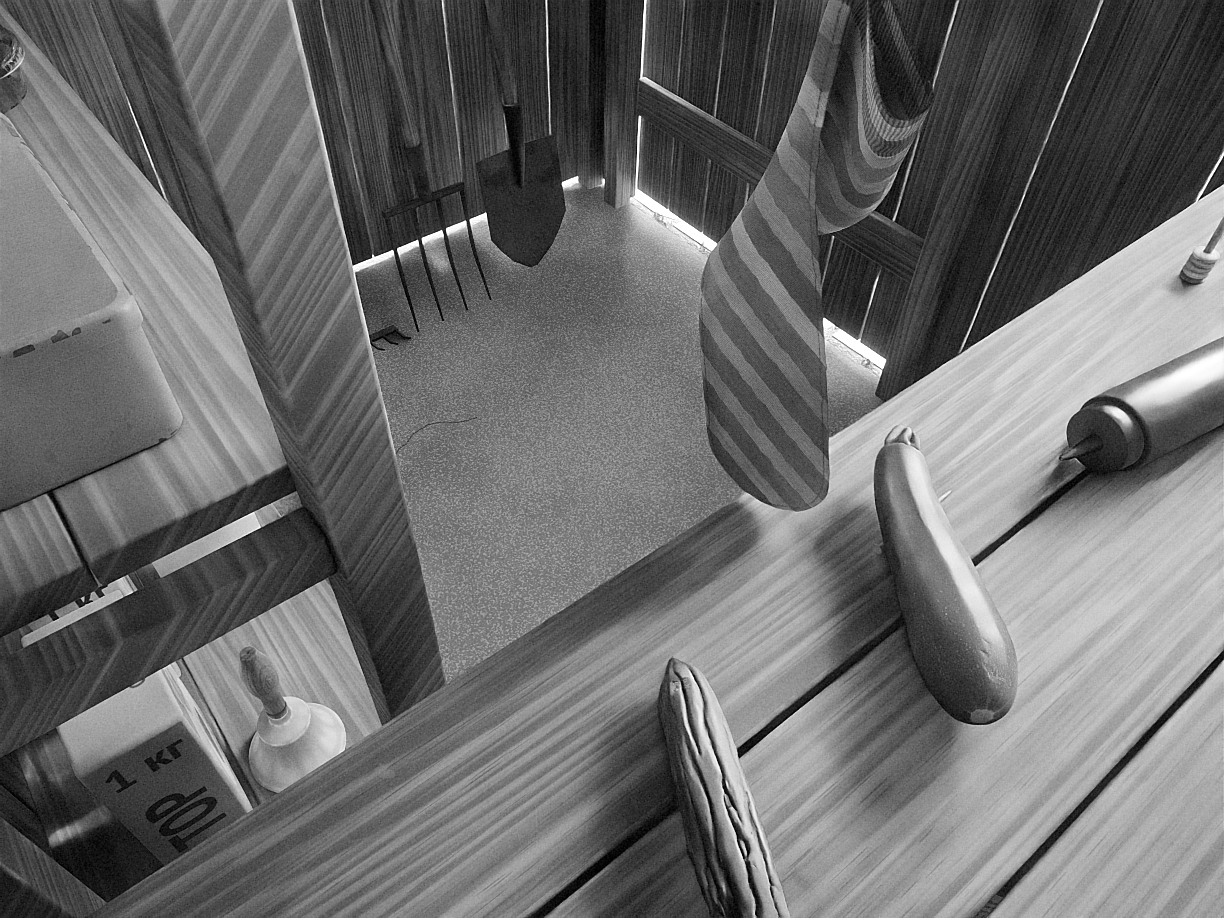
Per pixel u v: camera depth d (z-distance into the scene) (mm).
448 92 2044
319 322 390
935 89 1560
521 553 1623
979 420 659
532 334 2027
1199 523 598
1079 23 1307
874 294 1883
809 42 1727
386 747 485
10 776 890
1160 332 729
